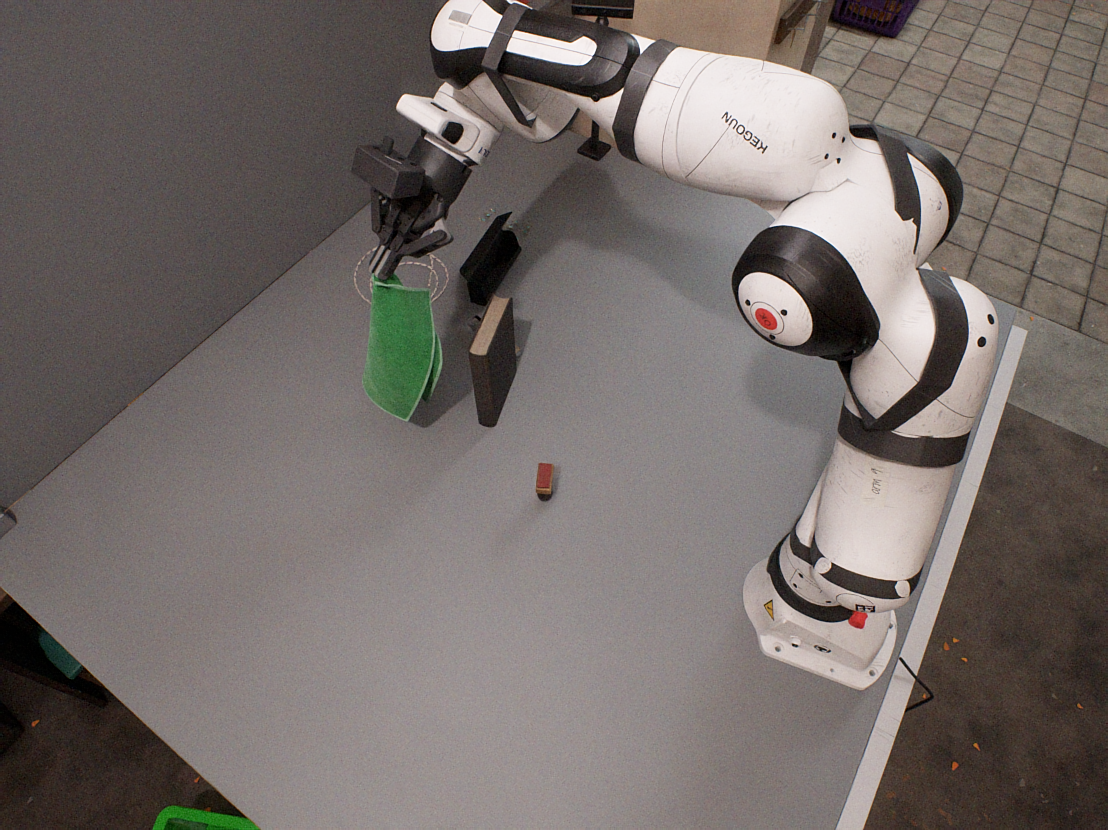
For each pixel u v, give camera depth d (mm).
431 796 883
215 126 1127
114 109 973
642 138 588
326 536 1089
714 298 1377
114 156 1005
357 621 1013
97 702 1625
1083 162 2880
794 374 1270
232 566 1061
